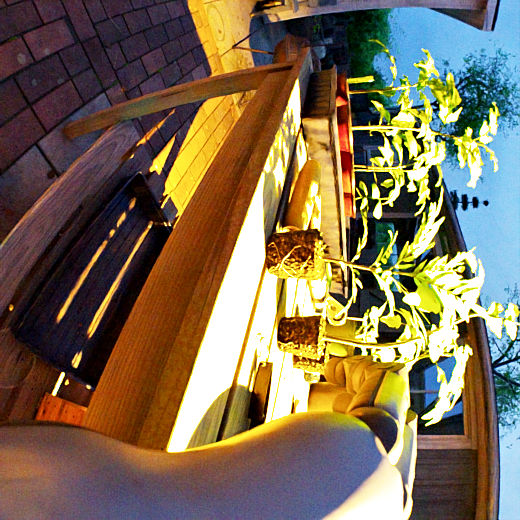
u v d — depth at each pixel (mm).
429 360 5633
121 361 197
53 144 790
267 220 279
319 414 60
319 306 561
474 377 2481
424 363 5777
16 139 662
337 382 138
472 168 391
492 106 8989
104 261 726
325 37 5223
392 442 58
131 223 825
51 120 768
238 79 611
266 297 279
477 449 2046
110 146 730
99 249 709
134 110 721
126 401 174
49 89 739
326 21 4904
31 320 518
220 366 185
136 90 1136
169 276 242
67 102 816
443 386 337
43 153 764
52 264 576
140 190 825
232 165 337
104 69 947
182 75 1466
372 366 111
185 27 1436
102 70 938
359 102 6264
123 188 716
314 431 53
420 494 1968
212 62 1781
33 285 528
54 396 512
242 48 2072
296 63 507
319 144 470
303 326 310
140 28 1095
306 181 353
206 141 1778
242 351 228
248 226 232
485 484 1695
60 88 779
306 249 257
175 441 132
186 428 143
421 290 227
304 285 477
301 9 2613
